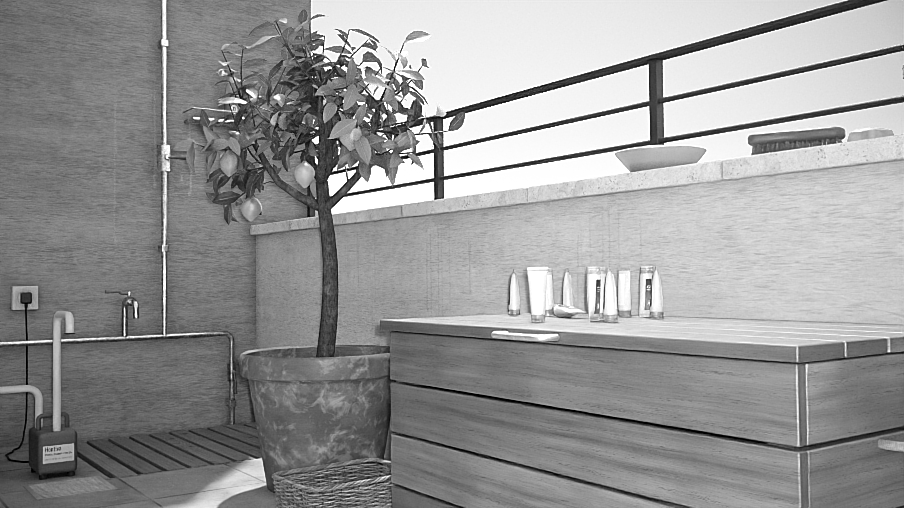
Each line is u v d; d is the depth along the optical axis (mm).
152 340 3457
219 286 3618
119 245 3397
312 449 2324
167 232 3504
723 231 1785
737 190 1758
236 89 2493
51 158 3267
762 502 1055
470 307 2480
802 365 1025
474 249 2467
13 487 2507
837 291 1583
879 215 1521
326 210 2480
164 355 3482
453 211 2514
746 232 1740
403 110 2468
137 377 3420
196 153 3580
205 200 3596
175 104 3537
